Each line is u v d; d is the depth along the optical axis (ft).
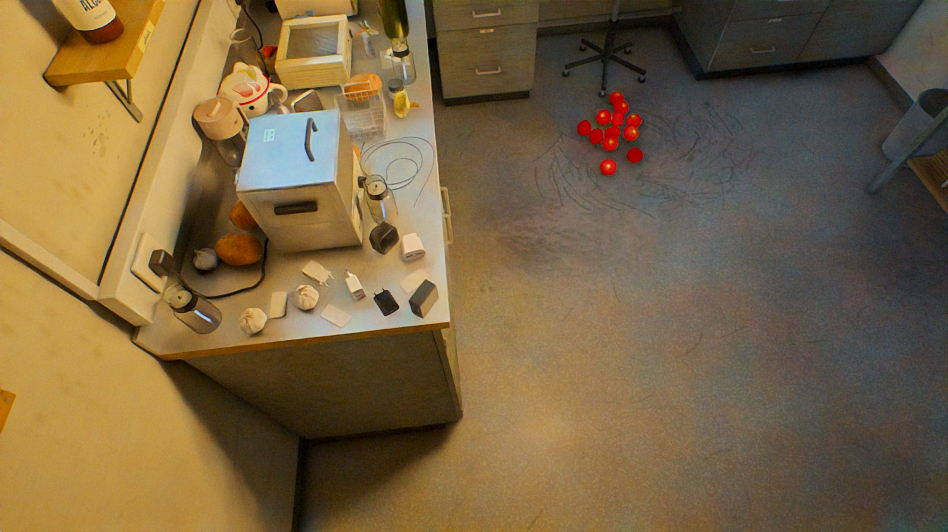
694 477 5.172
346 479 5.289
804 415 5.468
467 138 8.004
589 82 8.638
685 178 7.376
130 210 2.919
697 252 6.667
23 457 2.149
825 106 8.093
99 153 2.815
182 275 3.403
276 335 3.131
